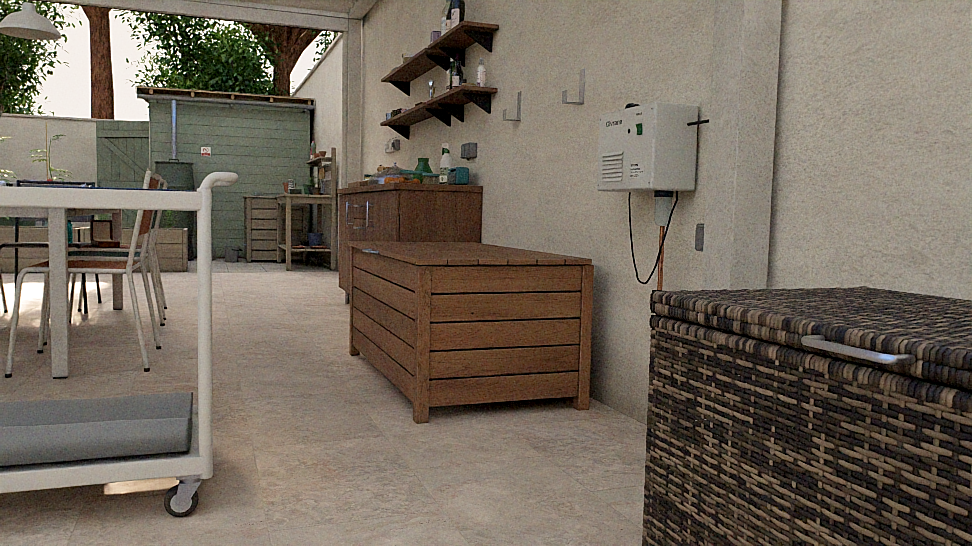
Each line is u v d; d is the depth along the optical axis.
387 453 2.209
